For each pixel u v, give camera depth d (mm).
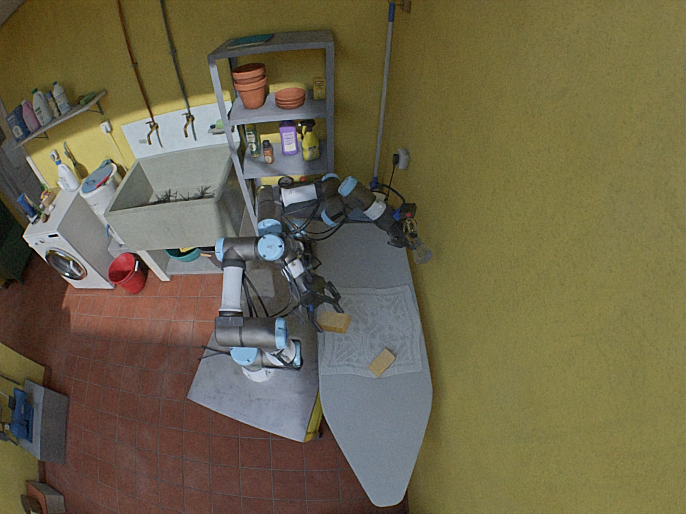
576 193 324
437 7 642
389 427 790
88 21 732
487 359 605
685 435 87
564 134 326
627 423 190
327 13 1086
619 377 228
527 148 428
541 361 408
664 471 93
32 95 900
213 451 1368
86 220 1616
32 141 1189
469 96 605
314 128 1686
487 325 615
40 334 1610
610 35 167
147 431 1370
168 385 1583
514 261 508
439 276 930
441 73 737
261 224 813
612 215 258
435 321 972
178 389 1577
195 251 1945
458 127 696
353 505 1227
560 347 362
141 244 1558
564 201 353
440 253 914
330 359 919
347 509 1211
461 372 745
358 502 1239
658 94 135
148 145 1578
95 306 1863
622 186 233
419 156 1053
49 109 995
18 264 1816
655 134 160
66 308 1812
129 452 1250
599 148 261
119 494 1033
